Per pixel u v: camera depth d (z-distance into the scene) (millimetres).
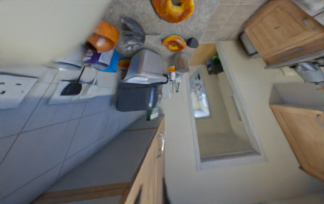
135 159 342
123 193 226
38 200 223
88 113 379
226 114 2515
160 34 274
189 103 1159
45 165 248
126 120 669
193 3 177
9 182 194
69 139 307
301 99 1044
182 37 297
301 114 874
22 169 212
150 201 399
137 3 177
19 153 209
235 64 1482
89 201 213
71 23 52
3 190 187
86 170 307
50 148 260
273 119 1111
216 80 2995
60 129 285
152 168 458
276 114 1090
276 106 1086
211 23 1262
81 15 57
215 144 1837
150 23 229
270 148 976
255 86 1309
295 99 1096
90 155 378
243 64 1486
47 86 261
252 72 1419
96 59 231
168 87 771
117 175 278
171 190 814
